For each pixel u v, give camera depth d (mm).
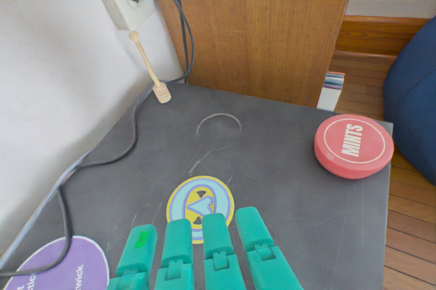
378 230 203
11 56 248
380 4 917
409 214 669
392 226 658
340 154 224
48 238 250
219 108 324
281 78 402
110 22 343
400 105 657
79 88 327
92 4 312
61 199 272
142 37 407
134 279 88
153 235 117
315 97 405
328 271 191
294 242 208
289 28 324
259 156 267
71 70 310
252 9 324
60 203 269
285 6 302
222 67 440
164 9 387
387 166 235
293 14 306
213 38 393
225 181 256
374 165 213
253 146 277
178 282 84
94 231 246
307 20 305
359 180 232
